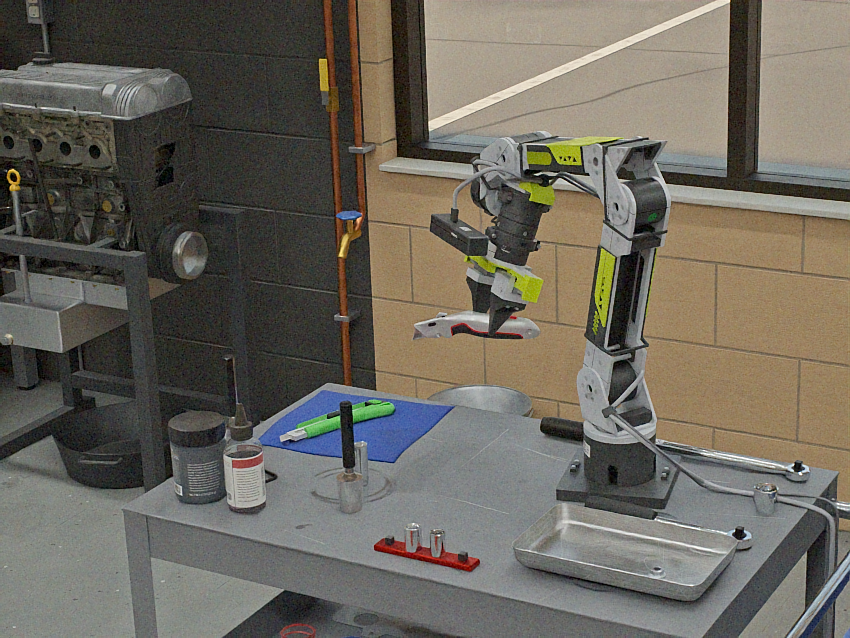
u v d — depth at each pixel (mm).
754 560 2136
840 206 3941
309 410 2644
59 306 4381
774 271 4036
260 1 4515
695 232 4105
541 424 2515
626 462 2301
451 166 4414
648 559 2124
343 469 2437
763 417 4158
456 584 2106
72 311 4392
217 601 3927
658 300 4204
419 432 2548
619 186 2177
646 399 2325
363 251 4585
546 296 4353
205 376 4979
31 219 4456
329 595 2214
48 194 4413
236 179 4721
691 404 4242
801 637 2015
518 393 4375
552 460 2440
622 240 2200
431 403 2657
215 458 2333
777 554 2187
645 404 2329
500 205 2452
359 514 2299
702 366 4198
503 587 2094
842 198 3979
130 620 3859
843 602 3818
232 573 2285
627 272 2284
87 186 4354
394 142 4514
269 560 2247
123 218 4311
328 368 4754
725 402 4196
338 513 2304
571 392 4399
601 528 2201
